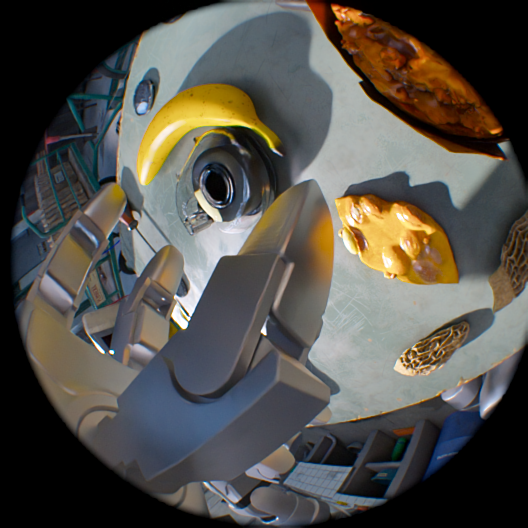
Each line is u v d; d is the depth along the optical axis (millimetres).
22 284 2754
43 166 1600
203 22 110
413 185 112
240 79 131
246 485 164
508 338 100
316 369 241
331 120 119
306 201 53
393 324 161
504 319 100
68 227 82
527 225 62
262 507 141
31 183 1819
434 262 115
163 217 267
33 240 3614
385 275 141
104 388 54
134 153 246
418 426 1213
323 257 56
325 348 216
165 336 117
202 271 270
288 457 105
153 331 110
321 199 63
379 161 117
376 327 172
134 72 177
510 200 75
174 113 135
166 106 137
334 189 141
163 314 133
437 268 117
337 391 242
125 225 359
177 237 268
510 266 76
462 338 120
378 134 109
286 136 140
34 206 2092
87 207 92
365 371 201
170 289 136
